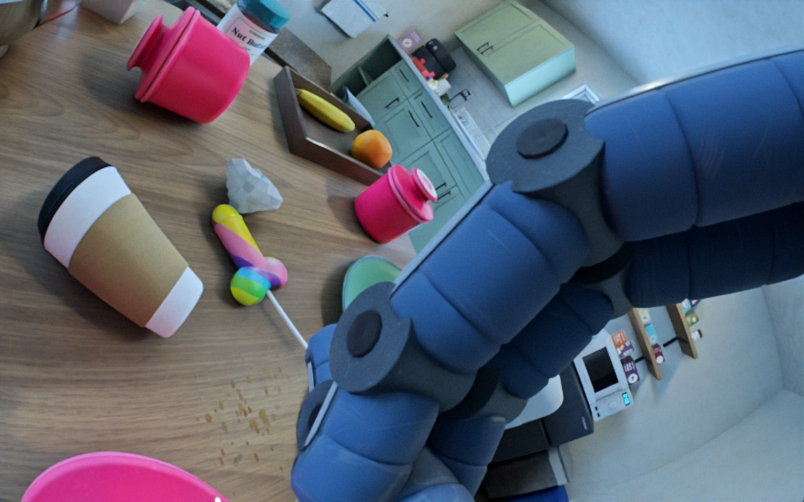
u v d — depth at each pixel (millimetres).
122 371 116
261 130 347
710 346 1187
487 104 2312
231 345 192
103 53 159
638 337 1466
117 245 105
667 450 1192
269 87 413
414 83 2001
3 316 57
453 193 1724
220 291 206
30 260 83
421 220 425
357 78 2536
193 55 175
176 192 205
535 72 1843
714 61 725
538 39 1798
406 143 1962
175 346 155
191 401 145
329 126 518
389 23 2099
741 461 608
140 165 181
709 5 515
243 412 171
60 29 106
